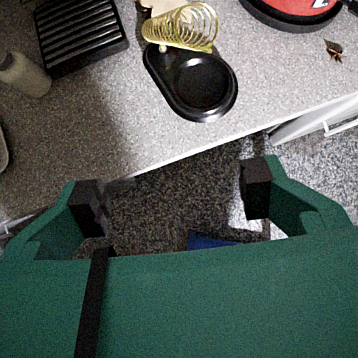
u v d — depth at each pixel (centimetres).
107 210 11.3
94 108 39.5
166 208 128.8
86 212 9.9
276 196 9.0
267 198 9.5
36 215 89.8
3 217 39.6
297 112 37.4
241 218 126.2
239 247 6.1
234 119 38.0
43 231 8.8
